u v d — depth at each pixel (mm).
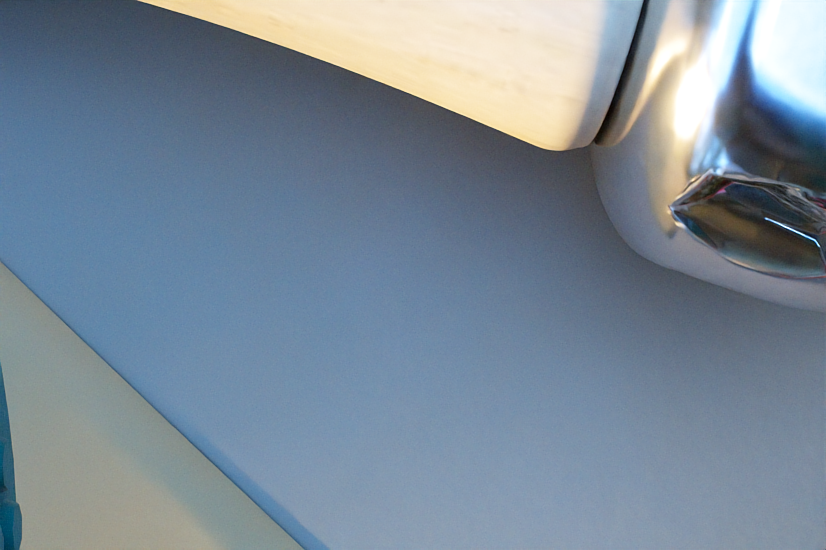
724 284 143
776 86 131
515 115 144
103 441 166
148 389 166
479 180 167
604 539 170
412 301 167
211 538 167
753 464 170
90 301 165
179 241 165
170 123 164
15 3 163
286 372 167
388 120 166
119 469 166
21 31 163
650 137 137
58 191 164
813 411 170
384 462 168
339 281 166
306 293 166
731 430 170
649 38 137
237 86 165
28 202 164
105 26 163
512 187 167
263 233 166
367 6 140
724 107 132
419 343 167
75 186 164
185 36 164
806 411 170
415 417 168
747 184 136
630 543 170
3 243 164
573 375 168
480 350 168
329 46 144
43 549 166
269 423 167
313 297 166
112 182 165
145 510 167
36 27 163
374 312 167
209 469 167
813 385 170
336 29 142
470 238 167
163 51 164
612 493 170
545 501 169
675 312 169
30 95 164
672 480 170
